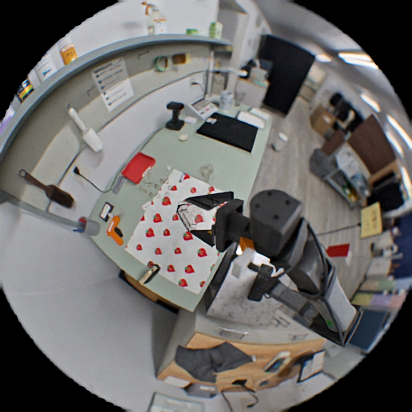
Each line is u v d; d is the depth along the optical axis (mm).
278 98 1927
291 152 1845
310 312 158
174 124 664
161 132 690
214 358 215
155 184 564
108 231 448
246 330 388
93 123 287
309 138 2151
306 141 2072
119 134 475
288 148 1874
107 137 417
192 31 199
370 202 1070
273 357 206
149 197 541
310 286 110
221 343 261
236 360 216
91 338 170
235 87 1523
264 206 139
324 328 86
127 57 182
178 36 158
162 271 439
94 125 297
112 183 556
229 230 224
